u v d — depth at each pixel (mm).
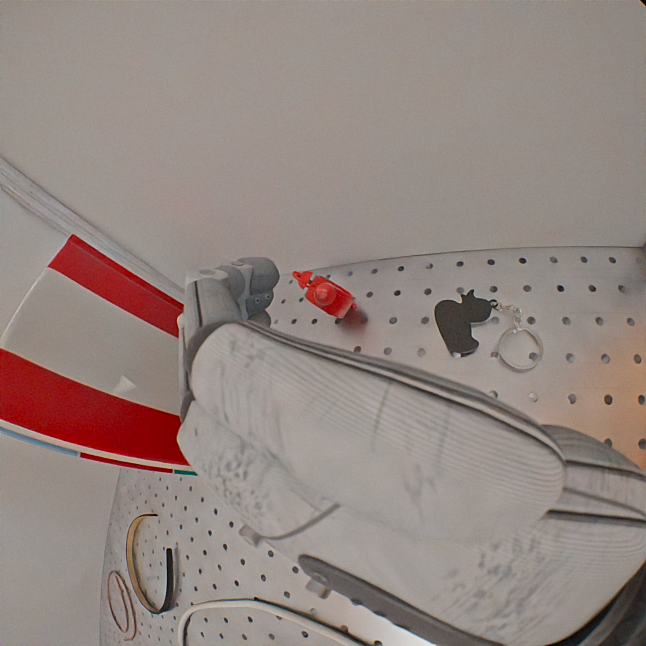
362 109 107
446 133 104
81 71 76
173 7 53
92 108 109
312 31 70
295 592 127
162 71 91
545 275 135
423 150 119
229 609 137
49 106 95
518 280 147
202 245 280
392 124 110
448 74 74
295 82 99
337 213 188
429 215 162
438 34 58
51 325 104
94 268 155
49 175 182
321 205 184
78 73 77
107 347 137
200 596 155
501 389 128
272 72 94
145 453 122
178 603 159
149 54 78
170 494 240
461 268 177
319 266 263
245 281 92
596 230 105
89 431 98
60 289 119
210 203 208
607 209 88
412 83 85
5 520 143
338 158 142
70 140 137
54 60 59
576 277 120
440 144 111
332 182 161
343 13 59
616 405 80
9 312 204
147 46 73
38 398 80
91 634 163
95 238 296
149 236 285
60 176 185
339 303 194
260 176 170
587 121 57
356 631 94
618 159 60
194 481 228
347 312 220
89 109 109
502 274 155
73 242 147
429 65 73
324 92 102
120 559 239
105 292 156
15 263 206
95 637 165
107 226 280
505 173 110
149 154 158
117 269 183
